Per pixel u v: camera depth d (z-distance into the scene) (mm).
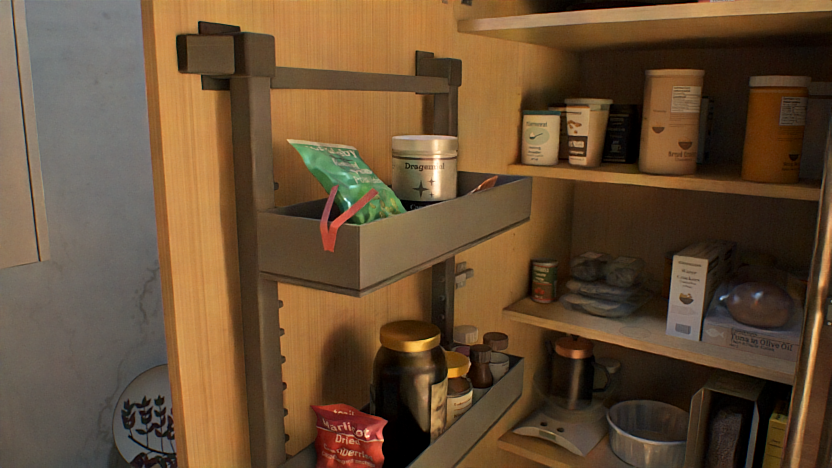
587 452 1335
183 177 613
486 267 1261
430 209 678
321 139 790
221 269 669
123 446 1373
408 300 1029
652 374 1507
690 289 1148
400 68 930
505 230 875
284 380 779
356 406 929
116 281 1389
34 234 905
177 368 636
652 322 1254
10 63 848
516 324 1400
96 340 1369
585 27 984
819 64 1197
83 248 1320
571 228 1570
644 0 1378
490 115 1197
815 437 852
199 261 642
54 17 1211
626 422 1415
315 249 597
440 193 738
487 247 1254
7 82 849
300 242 605
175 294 620
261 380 667
